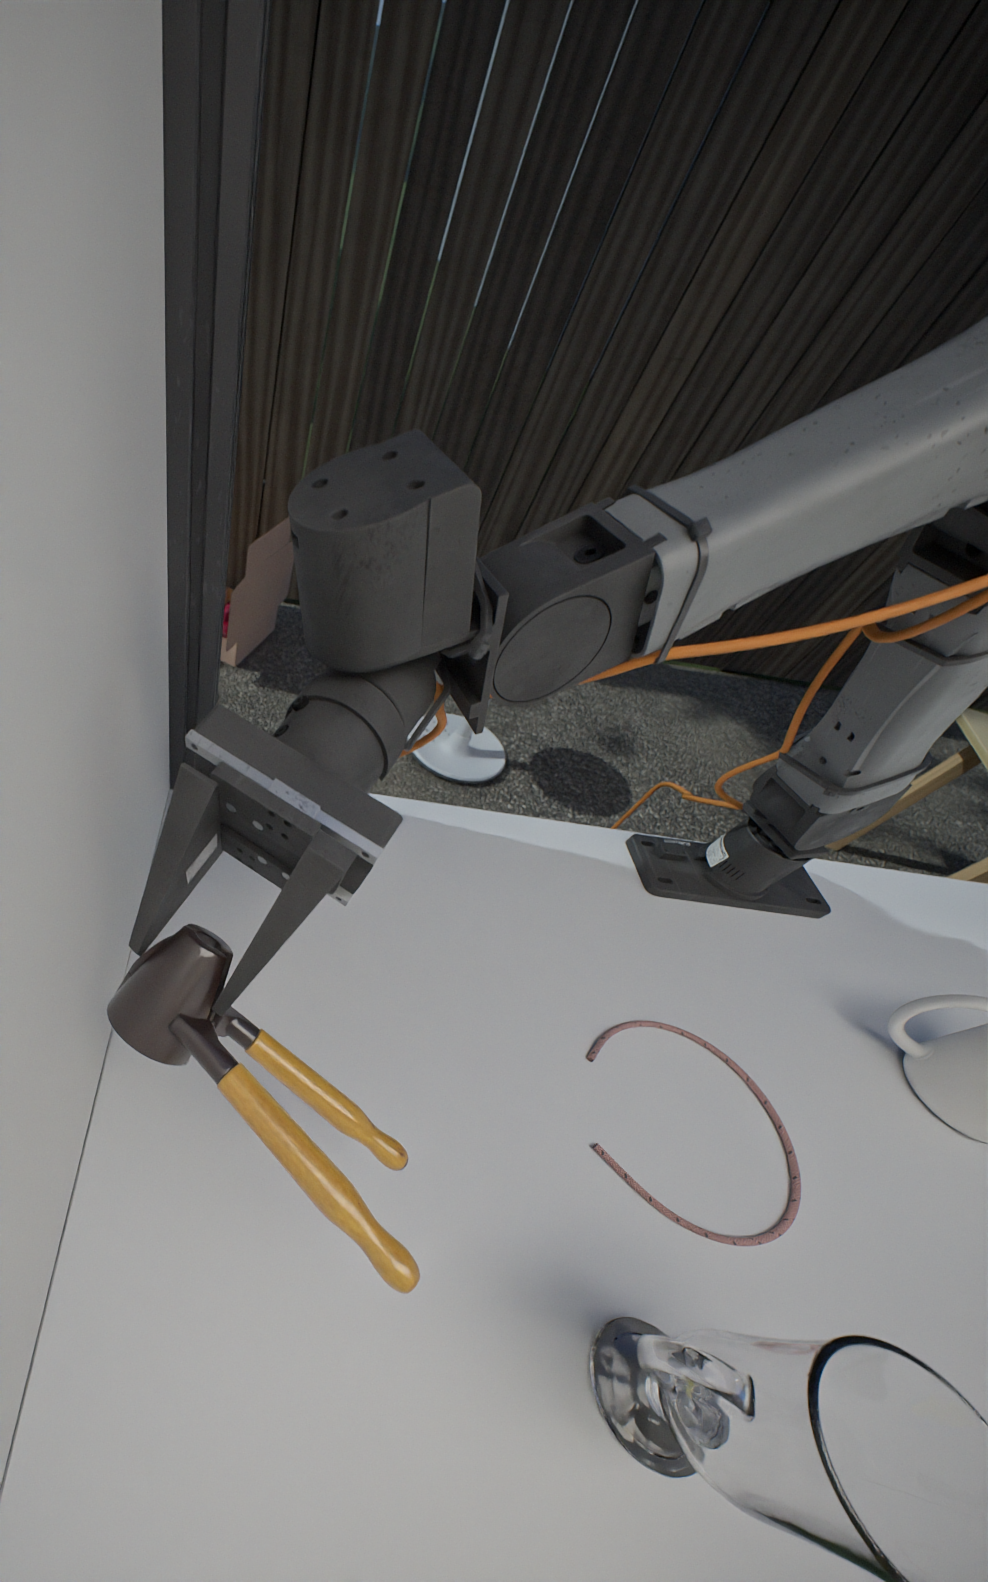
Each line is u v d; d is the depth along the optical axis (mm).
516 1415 298
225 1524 264
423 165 1404
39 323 142
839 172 1343
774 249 1450
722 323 1567
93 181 163
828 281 1482
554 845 552
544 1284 334
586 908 509
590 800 1854
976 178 1326
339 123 1368
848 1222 372
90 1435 277
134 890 416
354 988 437
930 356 208
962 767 1525
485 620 220
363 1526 268
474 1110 391
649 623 263
